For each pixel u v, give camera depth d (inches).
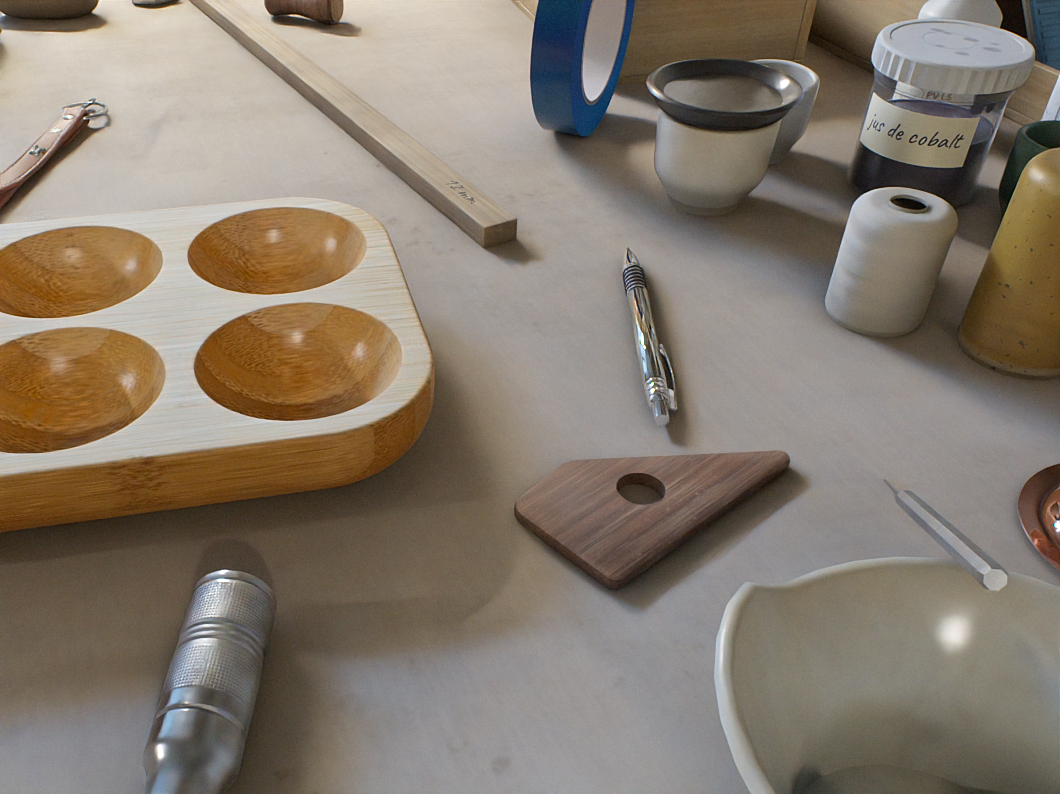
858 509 14.88
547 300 19.20
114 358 16.01
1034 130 20.44
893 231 16.94
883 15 26.78
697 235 21.02
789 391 17.02
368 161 23.78
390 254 17.49
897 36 20.83
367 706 12.36
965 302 19.03
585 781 11.57
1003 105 20.33
